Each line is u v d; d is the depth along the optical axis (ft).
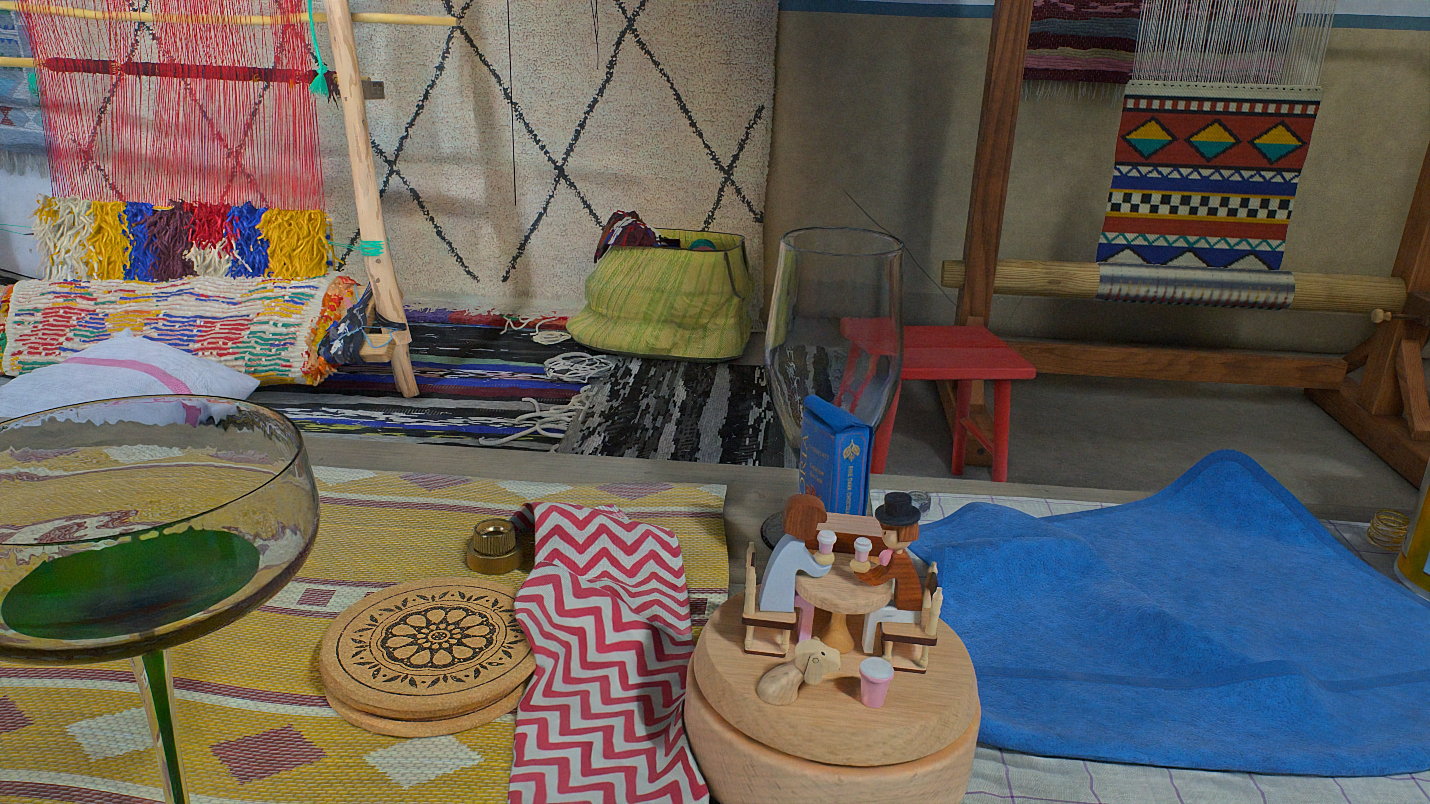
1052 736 1.545
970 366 6.842
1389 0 9.759
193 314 8.884
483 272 11.248
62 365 7.769
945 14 10.098
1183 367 9.264
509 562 1.940
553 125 10.627
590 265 11.131
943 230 10.840
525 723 1.558
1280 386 10.012
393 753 1.503
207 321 8.807
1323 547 2.121
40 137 11.146
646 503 2.207
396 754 1.501
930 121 10.462
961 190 10.679
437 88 10.575
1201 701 1.658
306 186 8.911
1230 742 1.565
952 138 10.503
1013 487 2.369
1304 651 1.804
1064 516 2.227
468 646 1.618
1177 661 1.729
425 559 1.987
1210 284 8.452
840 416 1.715
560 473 2.360
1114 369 9.321
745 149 10.564
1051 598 1.920
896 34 10.197
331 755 1.496
